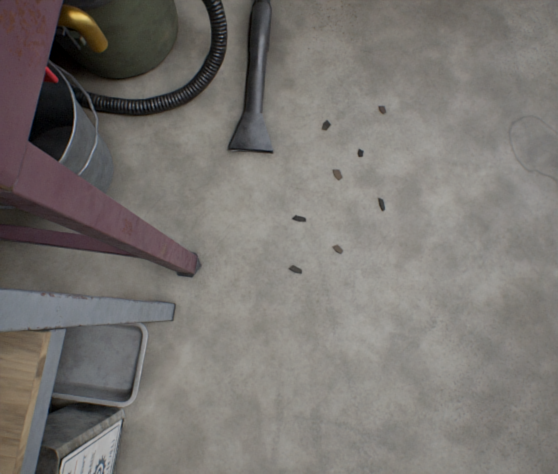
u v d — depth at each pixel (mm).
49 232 710
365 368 829
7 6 243
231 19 968
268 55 951
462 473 794
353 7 970
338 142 913
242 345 839
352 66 944
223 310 852
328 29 961
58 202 329
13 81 256
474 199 888
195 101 933
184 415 817
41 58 280
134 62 877
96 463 701
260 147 892
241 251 873
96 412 766
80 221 368
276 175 901
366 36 957
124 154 912
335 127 919
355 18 965
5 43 245
